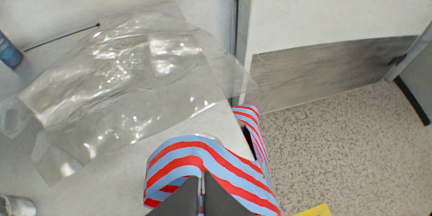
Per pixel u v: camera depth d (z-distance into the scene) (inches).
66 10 14.82
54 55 14.11
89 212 7.87
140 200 8.28
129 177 8.90
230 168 7.13
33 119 10.89
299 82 32.58
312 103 43.19
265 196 7.49
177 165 5.81
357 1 17.20
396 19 21.01
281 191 33.72
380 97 42.86
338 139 38.21
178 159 6.04
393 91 43.57
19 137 10.20
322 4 17.31
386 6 18.21
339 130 39.26
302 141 38.72
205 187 4.51
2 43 11.68
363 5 17.88
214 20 21.25
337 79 35.47
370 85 44.98
